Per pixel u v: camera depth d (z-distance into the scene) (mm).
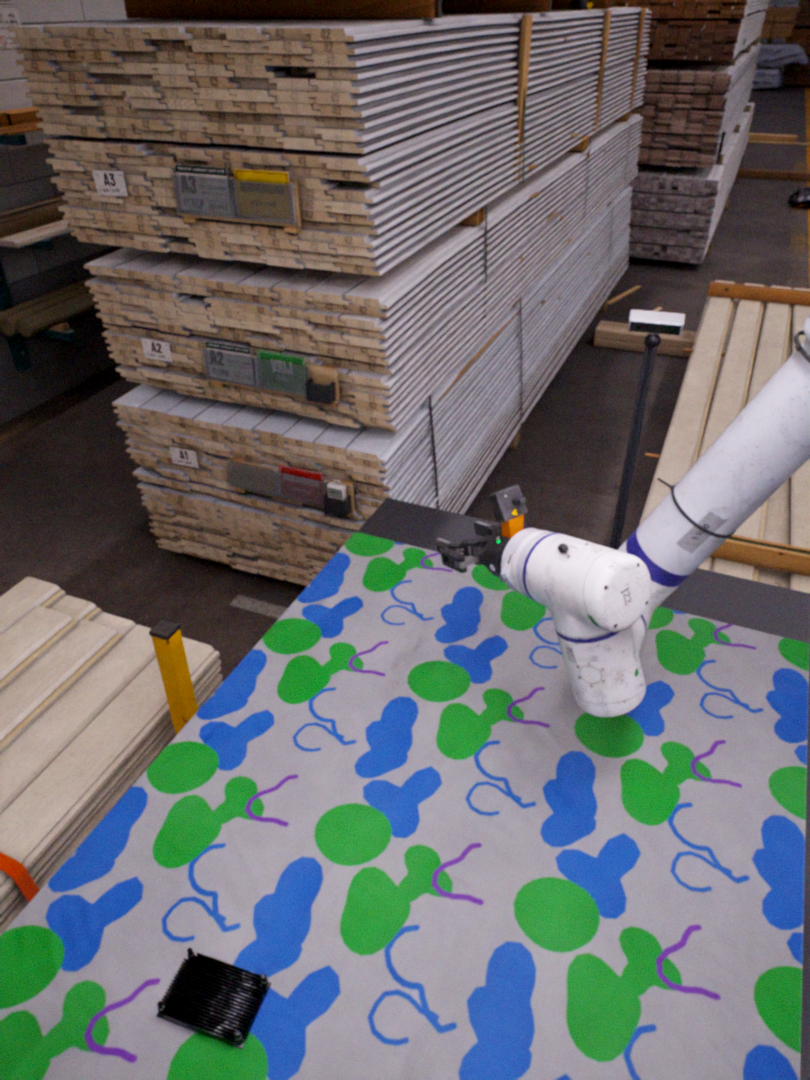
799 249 6345
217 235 1999
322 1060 862
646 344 1361
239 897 1019
